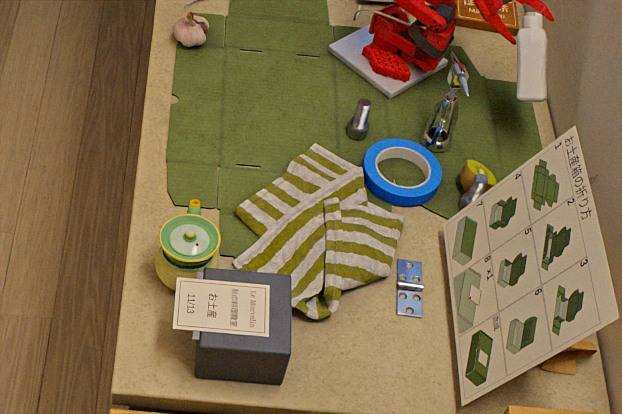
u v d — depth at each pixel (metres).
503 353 1.174
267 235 1.368
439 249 1.373
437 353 1.279
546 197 1.192
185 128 1.495
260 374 1.236
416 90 1.544
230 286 1.245
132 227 1.394
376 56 1.542
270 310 1.226
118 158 2.517
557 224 1.160
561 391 1.246
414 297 1.328
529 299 1.163
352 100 1.530
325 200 1.380
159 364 1.272
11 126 2.581
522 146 1.479
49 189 2.462
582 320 1.074
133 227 1.394
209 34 1.613
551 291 1.133
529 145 1.481
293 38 1.609
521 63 1.373
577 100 1.427
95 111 2.609
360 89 1.544
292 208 1.382
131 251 1.371
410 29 1.487
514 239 1.222
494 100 1.534
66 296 2.286
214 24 1.627
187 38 1.569
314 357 1.277
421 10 1.428
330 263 1.309
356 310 1.317
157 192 1.429
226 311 1.225
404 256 1.366
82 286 2.301
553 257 1.148
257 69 1.567
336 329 1.300
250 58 1.581
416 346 1.285
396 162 1.458
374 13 1.522
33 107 2.619
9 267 2.332
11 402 2.135
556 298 1.122
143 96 2.640
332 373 1.264
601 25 1.345
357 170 1.414
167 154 1.466
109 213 2.419
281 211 1.391
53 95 2.644
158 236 1.385
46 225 2.400
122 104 2.623
